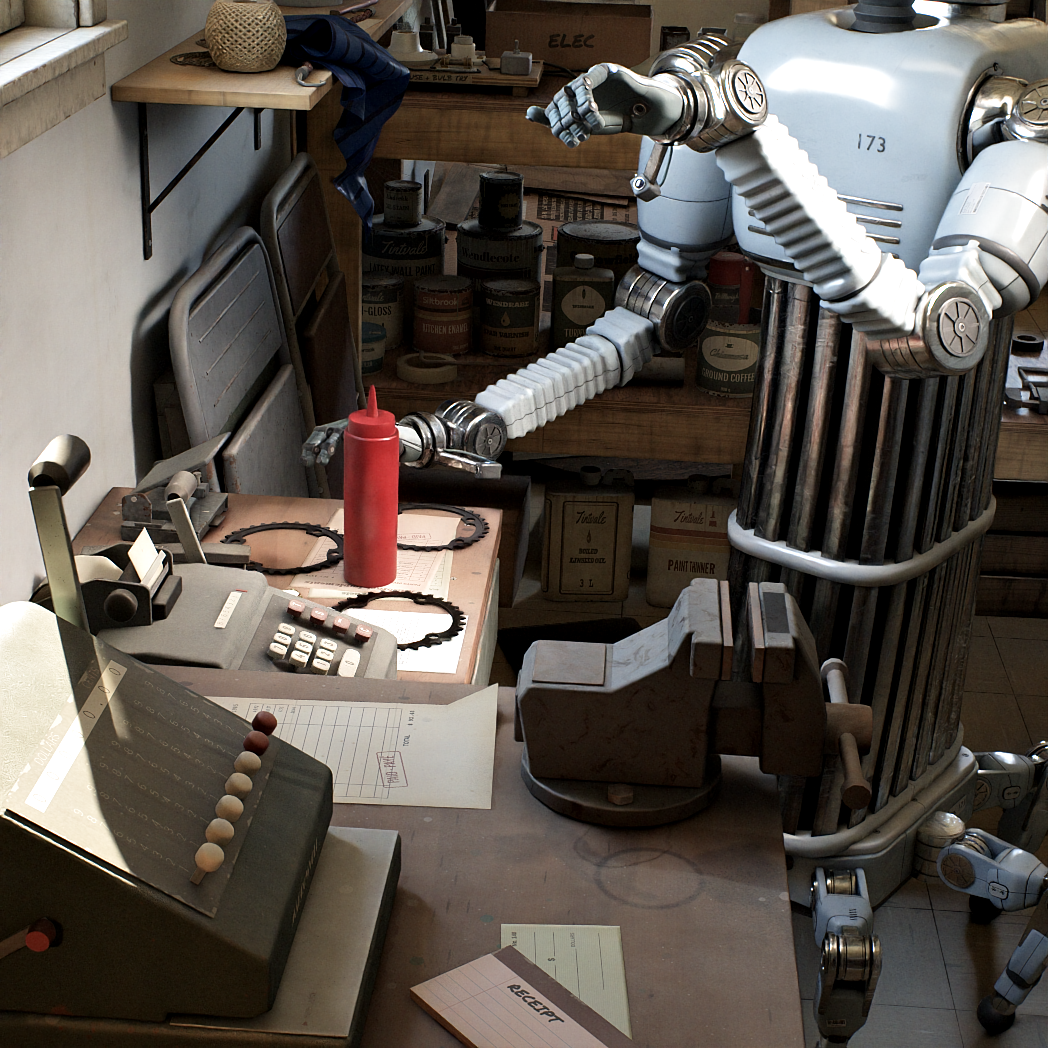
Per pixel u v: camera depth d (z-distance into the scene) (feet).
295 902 3.325
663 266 7.506
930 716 7.852
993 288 6.149
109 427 7.043
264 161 9.646
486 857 3.882
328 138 10.412
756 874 3.858
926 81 6.455
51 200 6.192
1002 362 7.496
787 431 7.284
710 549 11.531
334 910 3.476
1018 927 8.668
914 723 7.727
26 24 6.348
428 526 6.848
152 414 7.670
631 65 11.336
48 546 3.597
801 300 7.111
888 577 7.221
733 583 7.578
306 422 8.970
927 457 7.170
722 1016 3.423
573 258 11.893
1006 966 7.792
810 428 7.217
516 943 3.607
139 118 7.188
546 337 12.103
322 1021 3.176
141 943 3.102
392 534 6.302
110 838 3.130
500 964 3.511
